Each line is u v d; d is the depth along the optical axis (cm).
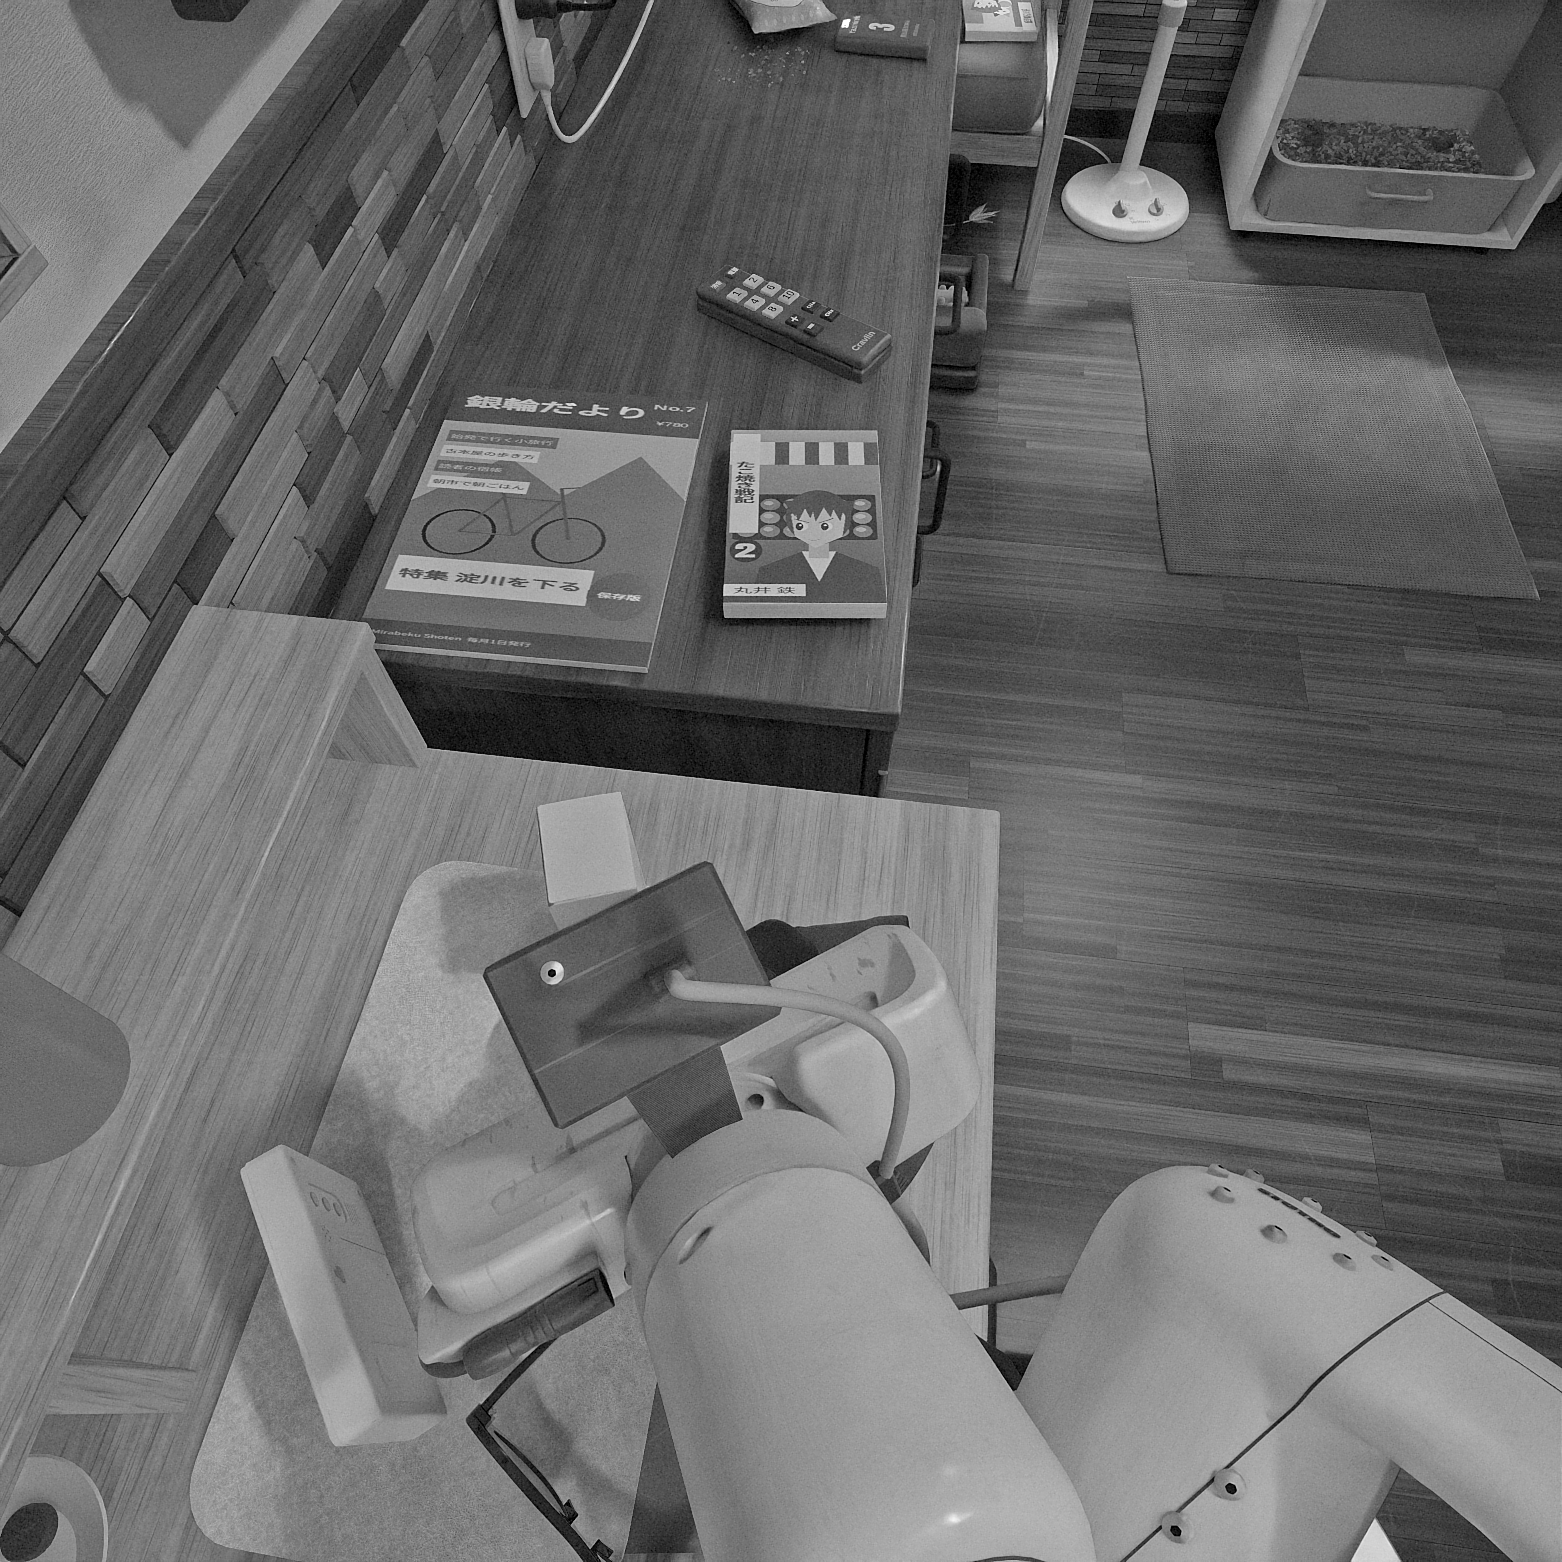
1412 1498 108.8
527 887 63.6
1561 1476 17.8
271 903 63.6
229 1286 52.6
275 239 64.0
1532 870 146.6
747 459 78.1
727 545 73.5
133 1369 45.6
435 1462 48.3
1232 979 138.4
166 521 56.9
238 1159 55.8
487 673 71.8
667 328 91.0
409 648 72.0
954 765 156.0
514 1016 26.4
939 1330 22.5
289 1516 47.3
